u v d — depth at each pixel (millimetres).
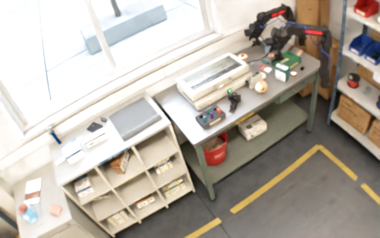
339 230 1740
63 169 1601
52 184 1698
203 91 1792
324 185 2047
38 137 1700
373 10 1517
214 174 2165
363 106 1917
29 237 1417
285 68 1782
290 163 2279
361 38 1858
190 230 2050
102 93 1800
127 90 1882
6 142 1599
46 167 1820
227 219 2055
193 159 2310
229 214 2082
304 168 2210
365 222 1706
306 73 1873
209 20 1999
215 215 2101
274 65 1984
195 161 2291
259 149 2240
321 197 1981
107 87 1836
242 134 2374
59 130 1764
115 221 2078
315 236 1770
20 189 1713
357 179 1988
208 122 1690
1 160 1617
